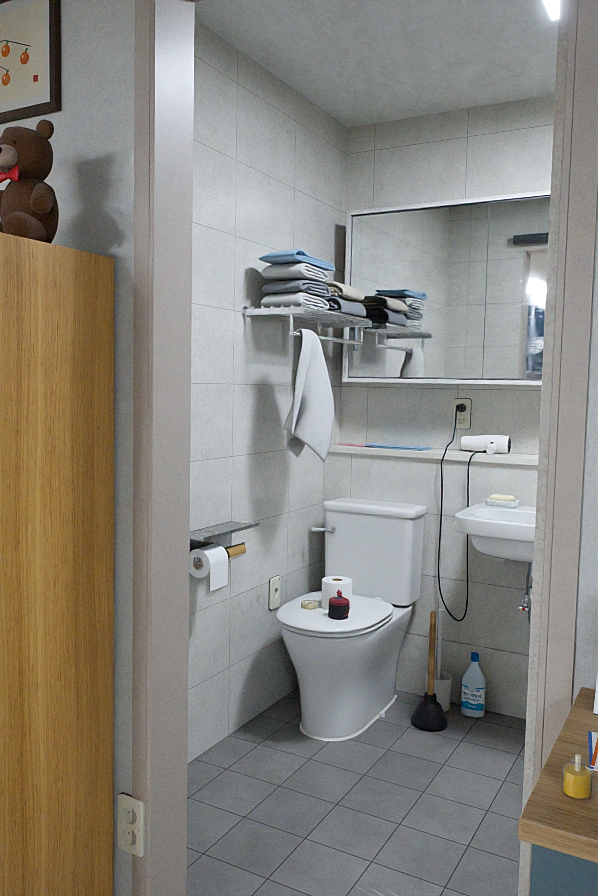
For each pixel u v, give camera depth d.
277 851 2.028
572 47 1.104
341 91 2.849
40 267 1.375
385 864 1.982
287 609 2.709
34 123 1.645
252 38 2.429
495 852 2.043
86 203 1.585
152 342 1.517
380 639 2.683
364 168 3.221
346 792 2.330
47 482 1.418
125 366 1.560
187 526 1.650
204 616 2.524
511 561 2.865
